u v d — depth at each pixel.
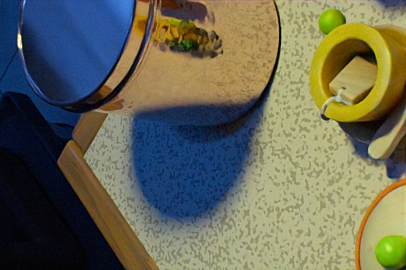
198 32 0.544
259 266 0.586
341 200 0.547
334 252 0.546
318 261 0.554
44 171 1.780
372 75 0.511
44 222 1.660
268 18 0.588
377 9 0.545
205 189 0.627
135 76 0.527
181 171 0.646
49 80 0.559
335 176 0.552
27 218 1.650
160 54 0.530
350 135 0.533
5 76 2.205
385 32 0.526
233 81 0.576
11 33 2.209
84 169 0.722
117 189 0.692
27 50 0.579
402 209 0.422
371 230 0.433
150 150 0.671
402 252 0.405
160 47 0.528
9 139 1.877
